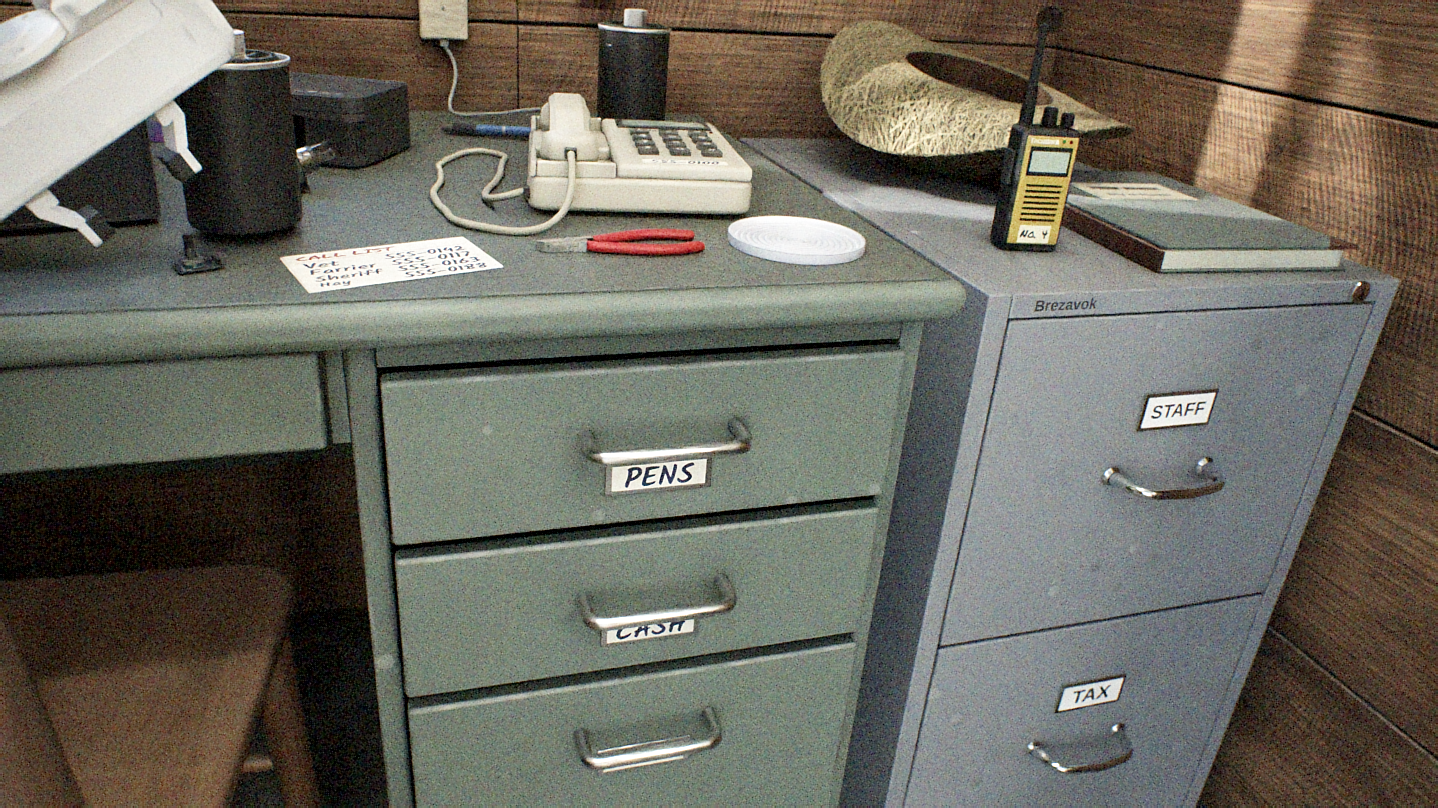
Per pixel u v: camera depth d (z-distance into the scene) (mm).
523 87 1223
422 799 770
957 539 872
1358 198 981
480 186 852
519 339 619
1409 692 961
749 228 774
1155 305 825
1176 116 1205
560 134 772
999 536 886
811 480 749
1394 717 978
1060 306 794
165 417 583
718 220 802
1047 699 1010
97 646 708
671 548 737
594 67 1238
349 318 579
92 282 581
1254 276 873
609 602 741
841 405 727
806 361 702
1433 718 940
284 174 660
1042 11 1388
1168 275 855
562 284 634
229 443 601
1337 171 1001
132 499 1295
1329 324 898
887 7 1318
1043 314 793
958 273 816
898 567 945
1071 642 982
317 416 611
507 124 1121
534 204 775
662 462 700
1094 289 803
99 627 726
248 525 1361
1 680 348
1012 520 883
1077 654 993
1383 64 946
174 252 640
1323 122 1013
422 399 627
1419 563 944
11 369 546
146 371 568
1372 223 968
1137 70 1263
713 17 1256
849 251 720
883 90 1084
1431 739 943
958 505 855
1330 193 1010
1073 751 1063
